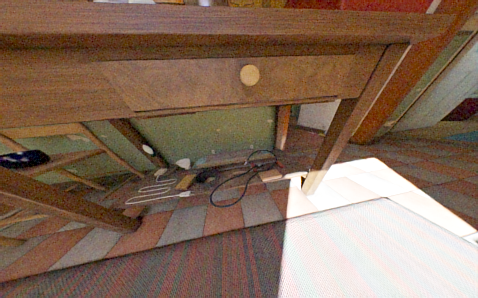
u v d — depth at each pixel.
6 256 0.427
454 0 0.568
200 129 0.702
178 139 0.718
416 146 1.019
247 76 0.157
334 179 0.687
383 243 0.364
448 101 1.289
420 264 0.313
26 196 0.258
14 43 0.117
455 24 0.581
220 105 0.207
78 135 0.592
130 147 0.691
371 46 0.190
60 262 0.394
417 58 0.710
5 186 0.238
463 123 1.577
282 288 0.293
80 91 0.157
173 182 0.550
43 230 0.520
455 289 0.269
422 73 0.728
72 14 0.104
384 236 0.382
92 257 0.400
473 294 0.260
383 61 0.206
